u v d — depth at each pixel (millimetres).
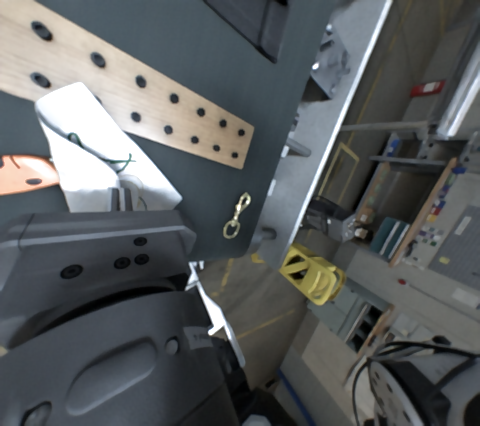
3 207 161
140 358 52
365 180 2750
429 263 2268
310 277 1223
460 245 2070
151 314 65
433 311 2192
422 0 1822
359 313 2475
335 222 1685
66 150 141
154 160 217
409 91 2462
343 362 2936
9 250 80
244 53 231
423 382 165
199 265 608
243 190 318
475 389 143
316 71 353
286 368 3816
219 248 339
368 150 2412
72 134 158
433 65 2462
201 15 191
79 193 165
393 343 230
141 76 161
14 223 87
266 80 264
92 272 84
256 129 286
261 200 356
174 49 189
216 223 311
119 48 165
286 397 3732
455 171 1910
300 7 252
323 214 1764
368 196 2561
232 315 1983
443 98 769
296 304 3048
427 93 2382
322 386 3163
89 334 54
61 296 71
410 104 2618
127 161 199
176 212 142
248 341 2485
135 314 62
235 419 64
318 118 447
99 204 174
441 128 727
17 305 65
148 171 217
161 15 173
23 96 132
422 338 2215
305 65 294
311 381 3336
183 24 185
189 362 61
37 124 154
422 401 152
